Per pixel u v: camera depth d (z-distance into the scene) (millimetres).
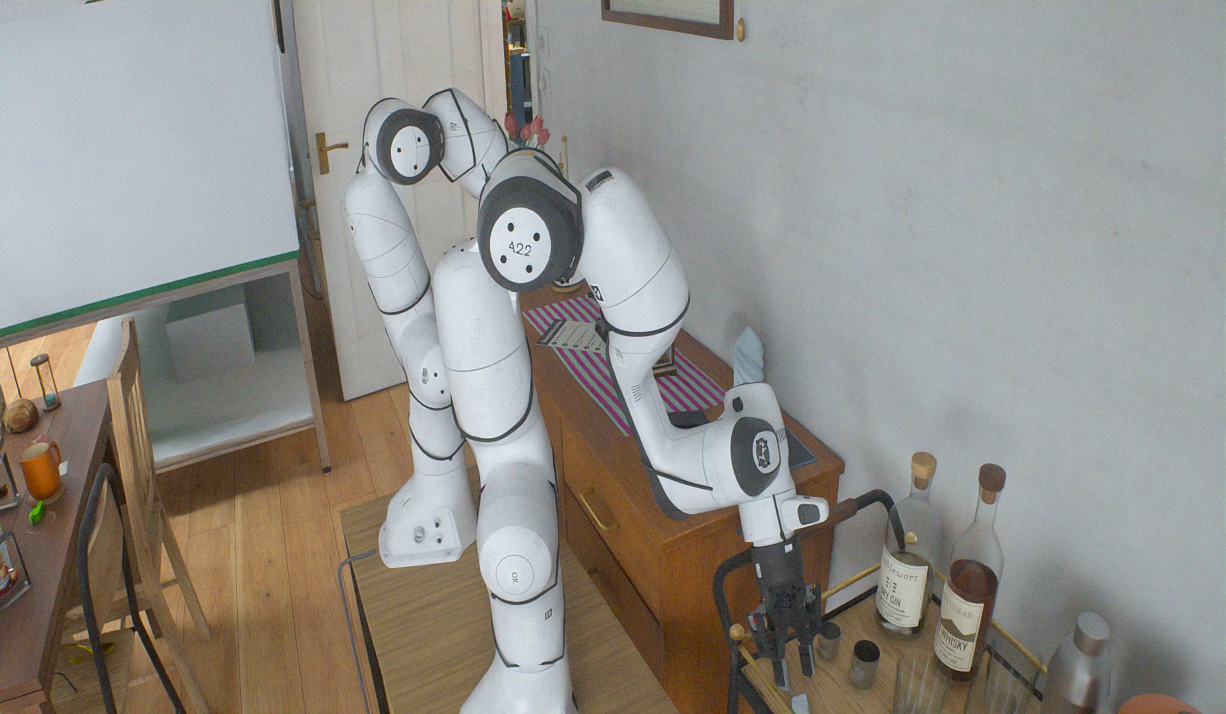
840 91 1373
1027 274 1068
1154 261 875
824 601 1665
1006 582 1195
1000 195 1089
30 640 1244
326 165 3285
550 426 1916
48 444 1617
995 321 1139
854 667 1117
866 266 1397
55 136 2297
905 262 1302
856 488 1532
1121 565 984
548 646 1069
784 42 1494
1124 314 928
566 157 2342
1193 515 870
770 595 1067
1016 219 1069
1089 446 1011
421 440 1462
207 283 2714
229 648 2339
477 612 1395
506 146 1376
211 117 2537
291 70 4411
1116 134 893
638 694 1229
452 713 1205
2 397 2468
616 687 1243
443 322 904
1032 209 1039
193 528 2861
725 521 1422
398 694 1237
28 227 2332
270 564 2685
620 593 1639
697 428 1052
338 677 2249
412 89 3412
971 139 1120
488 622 1374
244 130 2606
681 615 1459
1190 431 861
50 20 2184
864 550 1538
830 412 1572
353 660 2307
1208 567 857
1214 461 834
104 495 1536
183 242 2615
